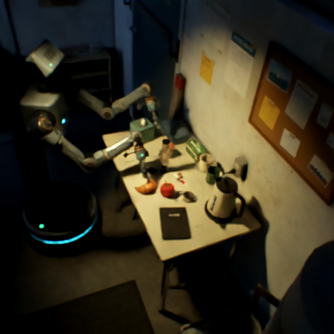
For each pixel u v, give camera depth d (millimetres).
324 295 998
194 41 2239
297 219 1718
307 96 1458
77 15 3494
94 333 2239
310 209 1617
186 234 1908
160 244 1866
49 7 3345
